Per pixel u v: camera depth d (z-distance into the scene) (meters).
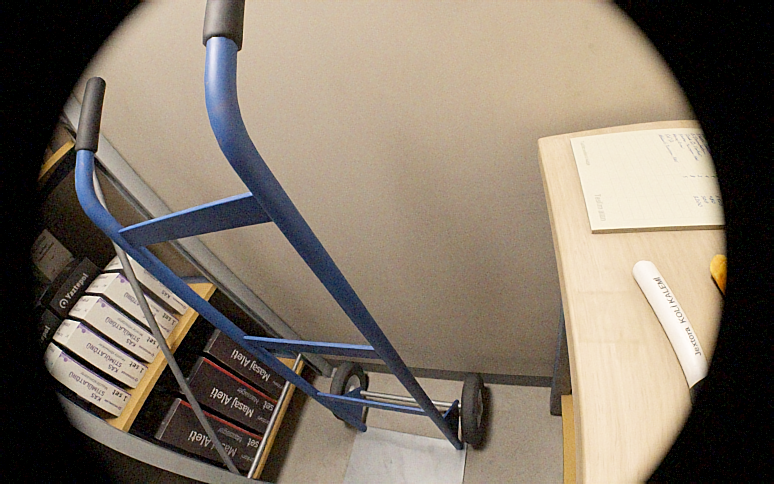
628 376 0.156
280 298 0.894
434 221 0.518
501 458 0.818
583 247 0.225
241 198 0.280
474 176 0.434
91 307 0.589
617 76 0.288
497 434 0.866
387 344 0.444
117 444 0.525
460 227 0.513
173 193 0.645
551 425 0.824
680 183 0.218
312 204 0.562
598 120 0.329
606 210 0.233
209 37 0.215
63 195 0.799
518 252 0.521
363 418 1.059
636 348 0.163
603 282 0.200
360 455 0.966
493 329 0.726
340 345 0.496
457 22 0.297
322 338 1.045
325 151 0.467
